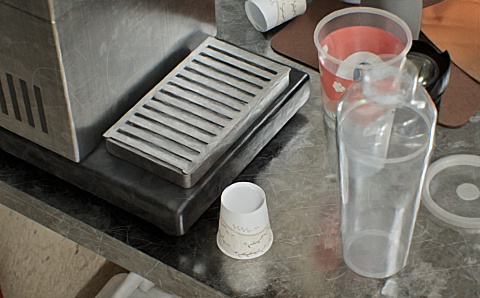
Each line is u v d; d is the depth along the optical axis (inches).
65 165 44.31
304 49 51.76
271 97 45.76
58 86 41.21
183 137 43.47
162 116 44.40
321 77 42.75
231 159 44.01
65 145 43.41
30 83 42.17
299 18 53.51
